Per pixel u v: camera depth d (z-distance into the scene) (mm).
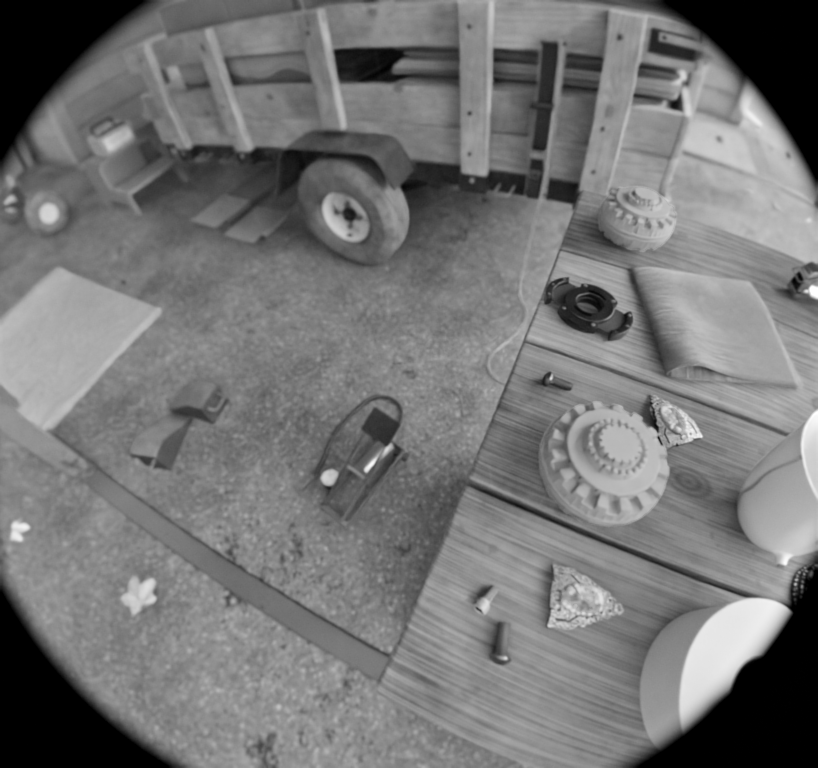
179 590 1007
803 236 1849
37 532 1089
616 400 324
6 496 1155
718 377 327
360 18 1073
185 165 2411
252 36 1245
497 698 212
